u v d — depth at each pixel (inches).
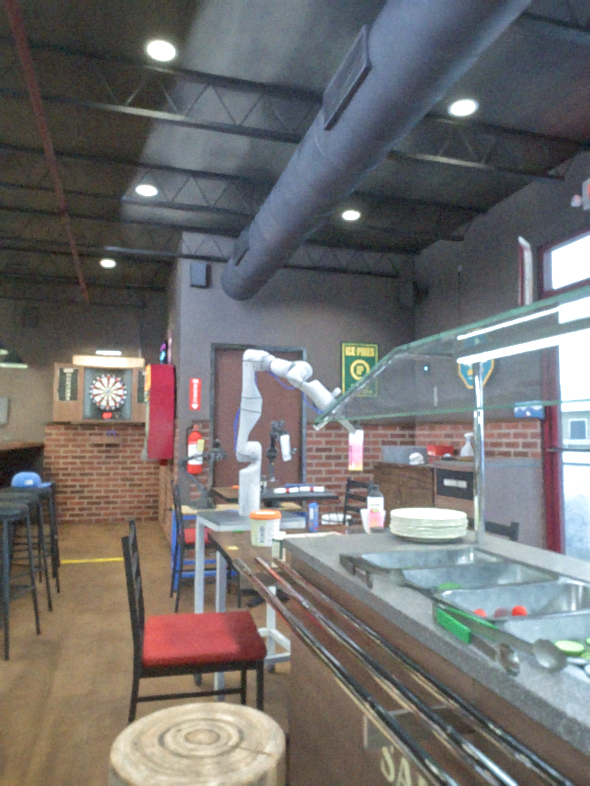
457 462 176.29
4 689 102.70
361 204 197.84
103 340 308.64
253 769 36.30
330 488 233.63
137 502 307.11
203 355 223.50
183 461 179.88
